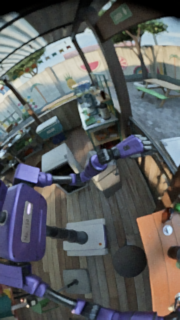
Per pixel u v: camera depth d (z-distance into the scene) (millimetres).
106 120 1678
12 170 4028
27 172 736
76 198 2260
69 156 1699
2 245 466
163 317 226
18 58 971
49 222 2252
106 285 1373
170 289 474
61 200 2378
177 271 520
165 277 540
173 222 693
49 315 1299
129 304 1092
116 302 1177
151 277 584
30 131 3291
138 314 305
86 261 1663
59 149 1755
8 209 561
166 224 711
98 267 1555
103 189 1718
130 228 1655
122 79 869
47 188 2697
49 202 2481
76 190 2288
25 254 531
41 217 768
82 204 2153
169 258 594
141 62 2582
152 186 1596
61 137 3303
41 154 3553
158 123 2352
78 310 410
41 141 3718
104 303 1224
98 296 1316
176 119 2193
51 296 450
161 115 2449
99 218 1916
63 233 1074
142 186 1865
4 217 531
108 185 1707
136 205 1773
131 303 1090
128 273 817
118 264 889
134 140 624
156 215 771
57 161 1627
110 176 1560
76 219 2064
